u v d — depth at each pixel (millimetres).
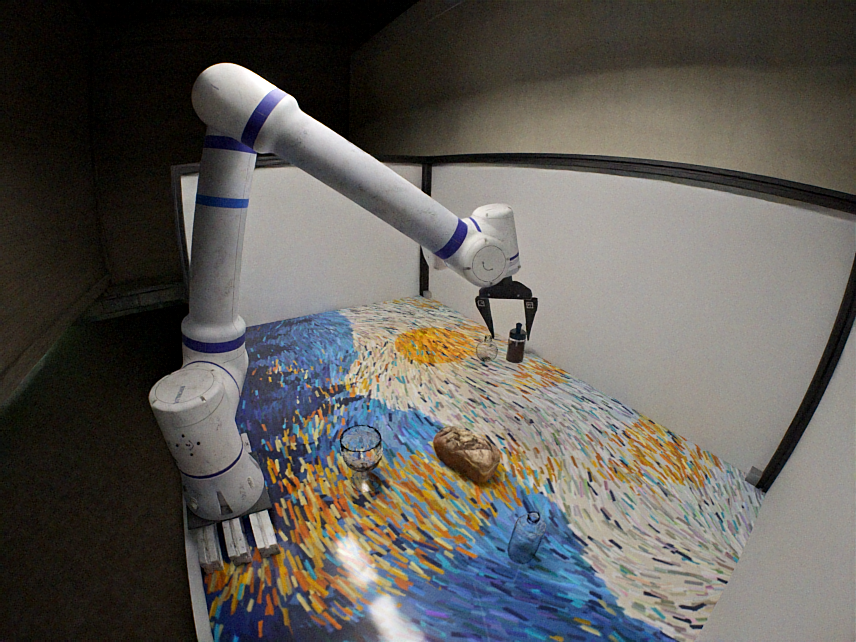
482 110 1543
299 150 515
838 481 246
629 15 818
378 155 1654
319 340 1518
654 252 938
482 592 540
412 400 1140
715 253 774
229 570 524
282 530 642
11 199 868
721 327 791
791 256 593
